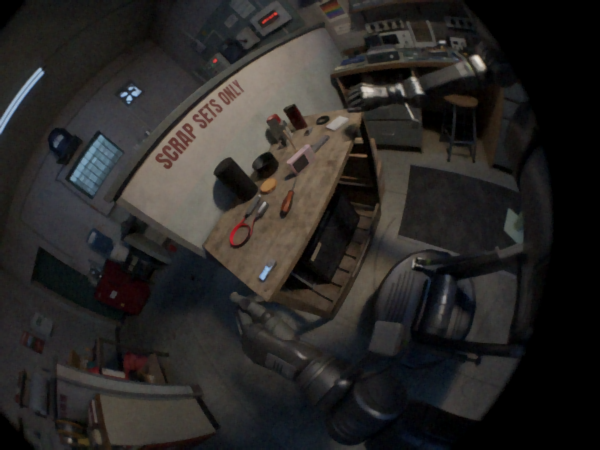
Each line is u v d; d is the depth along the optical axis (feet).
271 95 2.244
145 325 6.518
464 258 0.814
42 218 4.733
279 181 1.866
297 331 2.959
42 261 5.170
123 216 7.536
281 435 1.555
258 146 2.338
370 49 1.884
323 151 1.661
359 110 1.189
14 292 2.943
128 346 3.701
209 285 5.366
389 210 2.957
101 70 4.607
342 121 1.668
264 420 1.963
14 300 2.679
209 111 1.810
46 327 3.533
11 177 2.696
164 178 1.733
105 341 3.202
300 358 0.473
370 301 2.393
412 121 0.858
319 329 2.717
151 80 6.422
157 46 5.728
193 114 1.718
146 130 7.208
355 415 0.206
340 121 1.692
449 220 1.818
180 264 7.280
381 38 1.716
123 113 6.235
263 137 2.350
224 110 1.914
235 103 1.967
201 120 1.790
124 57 5.014
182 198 1.907
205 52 5.480
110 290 6.193
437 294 1.033
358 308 2.475
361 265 2.803
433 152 2.498
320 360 0.445
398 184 3.022
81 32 1.581
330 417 0.277
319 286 3.059
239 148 2.175
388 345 0.238
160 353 4.385
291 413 1.854
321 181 1.471
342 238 2.957
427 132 2.757
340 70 2.626
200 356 3.907
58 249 5.492
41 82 1.757
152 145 1.520
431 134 2.639
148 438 1.069
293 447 1.235
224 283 5.006
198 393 2.967
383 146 3.678
